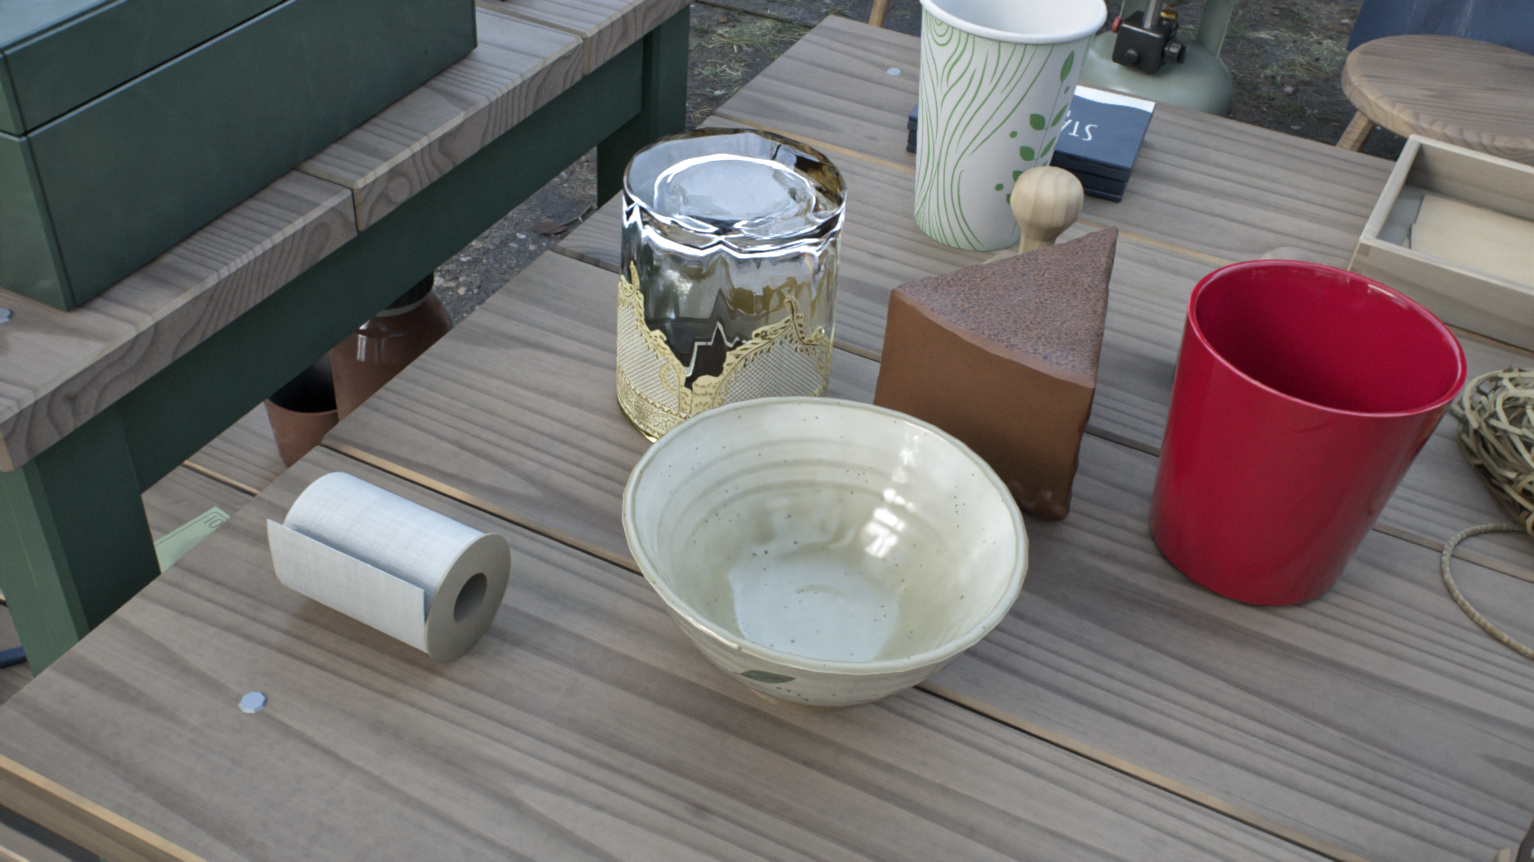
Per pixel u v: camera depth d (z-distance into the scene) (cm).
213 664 43.7
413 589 41.3
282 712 42.5
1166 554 50.1
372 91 57.8
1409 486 54.8
